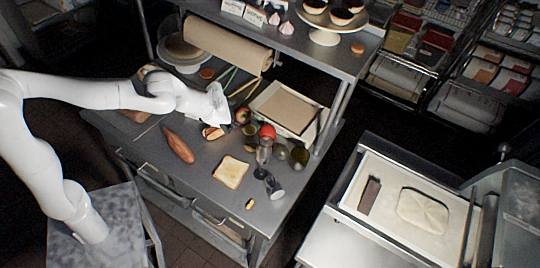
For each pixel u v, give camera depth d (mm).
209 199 1143
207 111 854
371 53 1011
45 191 774
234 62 1186
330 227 1112
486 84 2163
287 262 1901
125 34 3178
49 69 2764
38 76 616
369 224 1034
